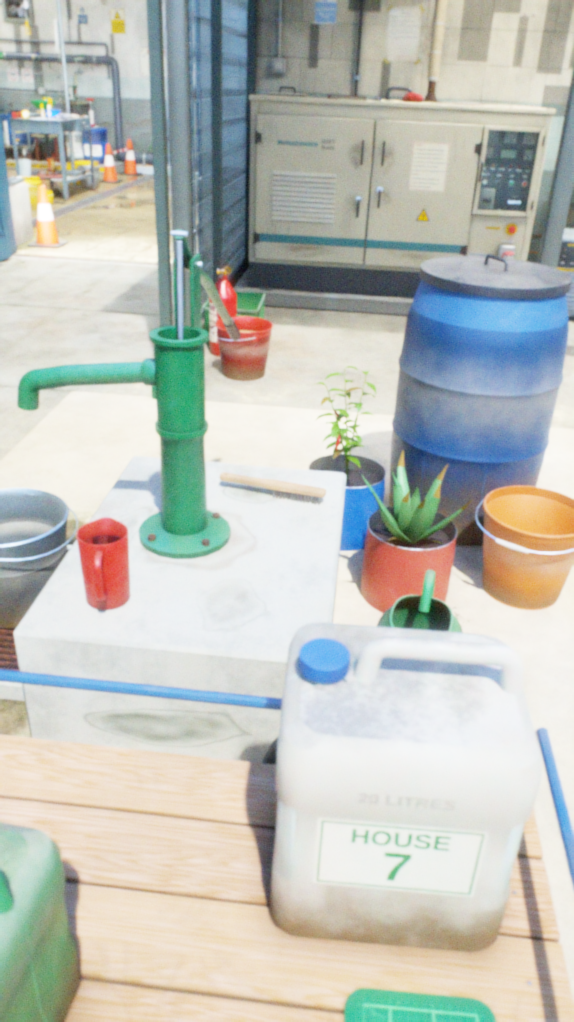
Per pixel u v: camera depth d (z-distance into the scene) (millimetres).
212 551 1799
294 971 943
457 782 826
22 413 3267
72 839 1093
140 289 5236
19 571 1834
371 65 5099
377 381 3800
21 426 3148
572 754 1704
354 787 840
